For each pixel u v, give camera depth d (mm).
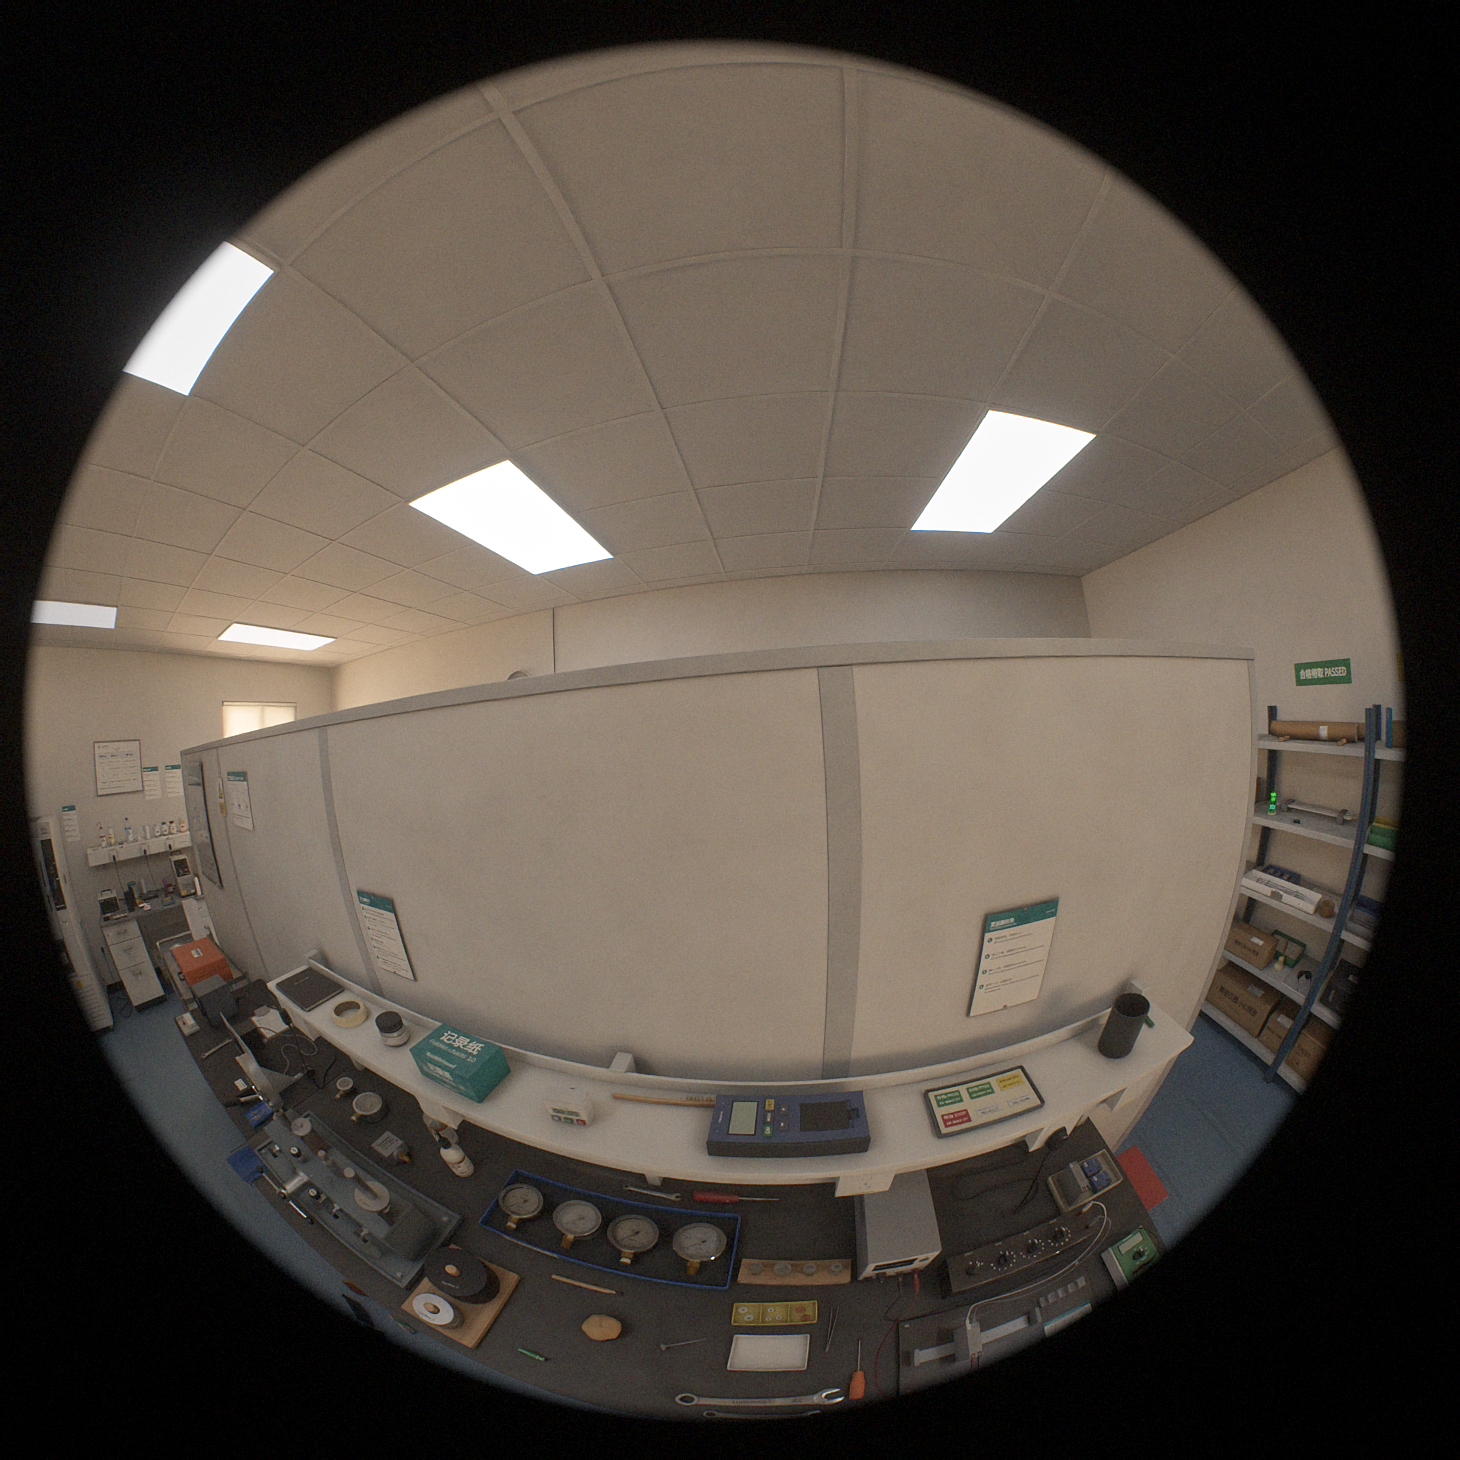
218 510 729
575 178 266
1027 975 529
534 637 3419
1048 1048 455
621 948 638
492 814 667
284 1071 542
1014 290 475
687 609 3220
